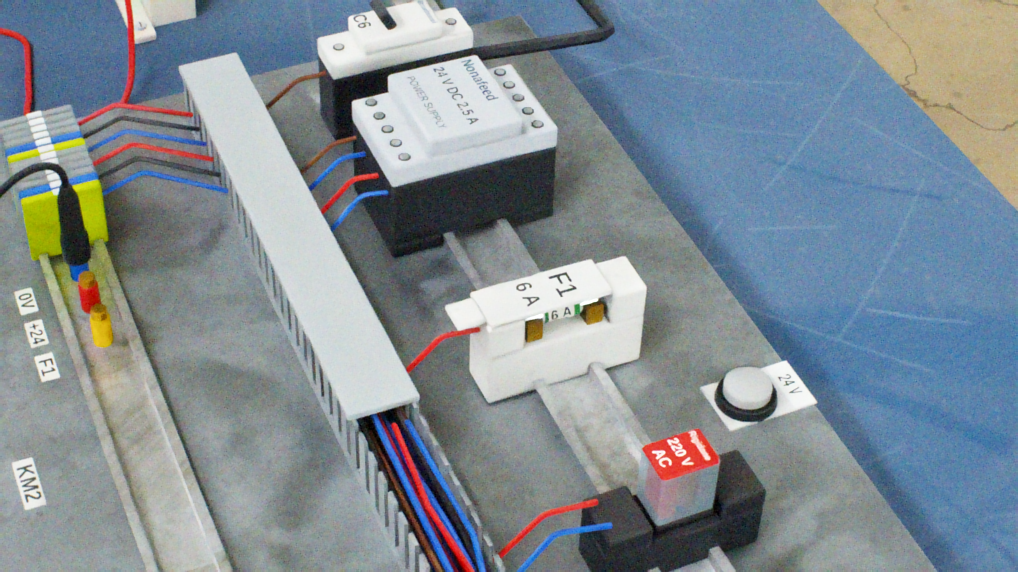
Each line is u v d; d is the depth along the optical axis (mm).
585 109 1010
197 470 801
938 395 894
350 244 918
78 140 908
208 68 960
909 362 911
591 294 820
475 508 791
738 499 754
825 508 797
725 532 765
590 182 962
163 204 937
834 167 1028
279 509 786
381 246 918
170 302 882
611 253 920
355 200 885
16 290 884
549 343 828
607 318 841
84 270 876
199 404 831
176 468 800
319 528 779
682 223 986
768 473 812
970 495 845
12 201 935
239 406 831
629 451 818
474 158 890
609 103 1065
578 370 849
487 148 889
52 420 820
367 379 791
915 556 777
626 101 1067
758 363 864
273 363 853
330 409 817
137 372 844
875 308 941
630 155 1029
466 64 919
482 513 789
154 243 914
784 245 975
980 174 1029
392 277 901
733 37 1122
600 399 842
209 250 911
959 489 847
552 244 923
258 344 862
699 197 1003
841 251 974
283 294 850
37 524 773
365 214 936
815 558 776
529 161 907
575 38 1019
